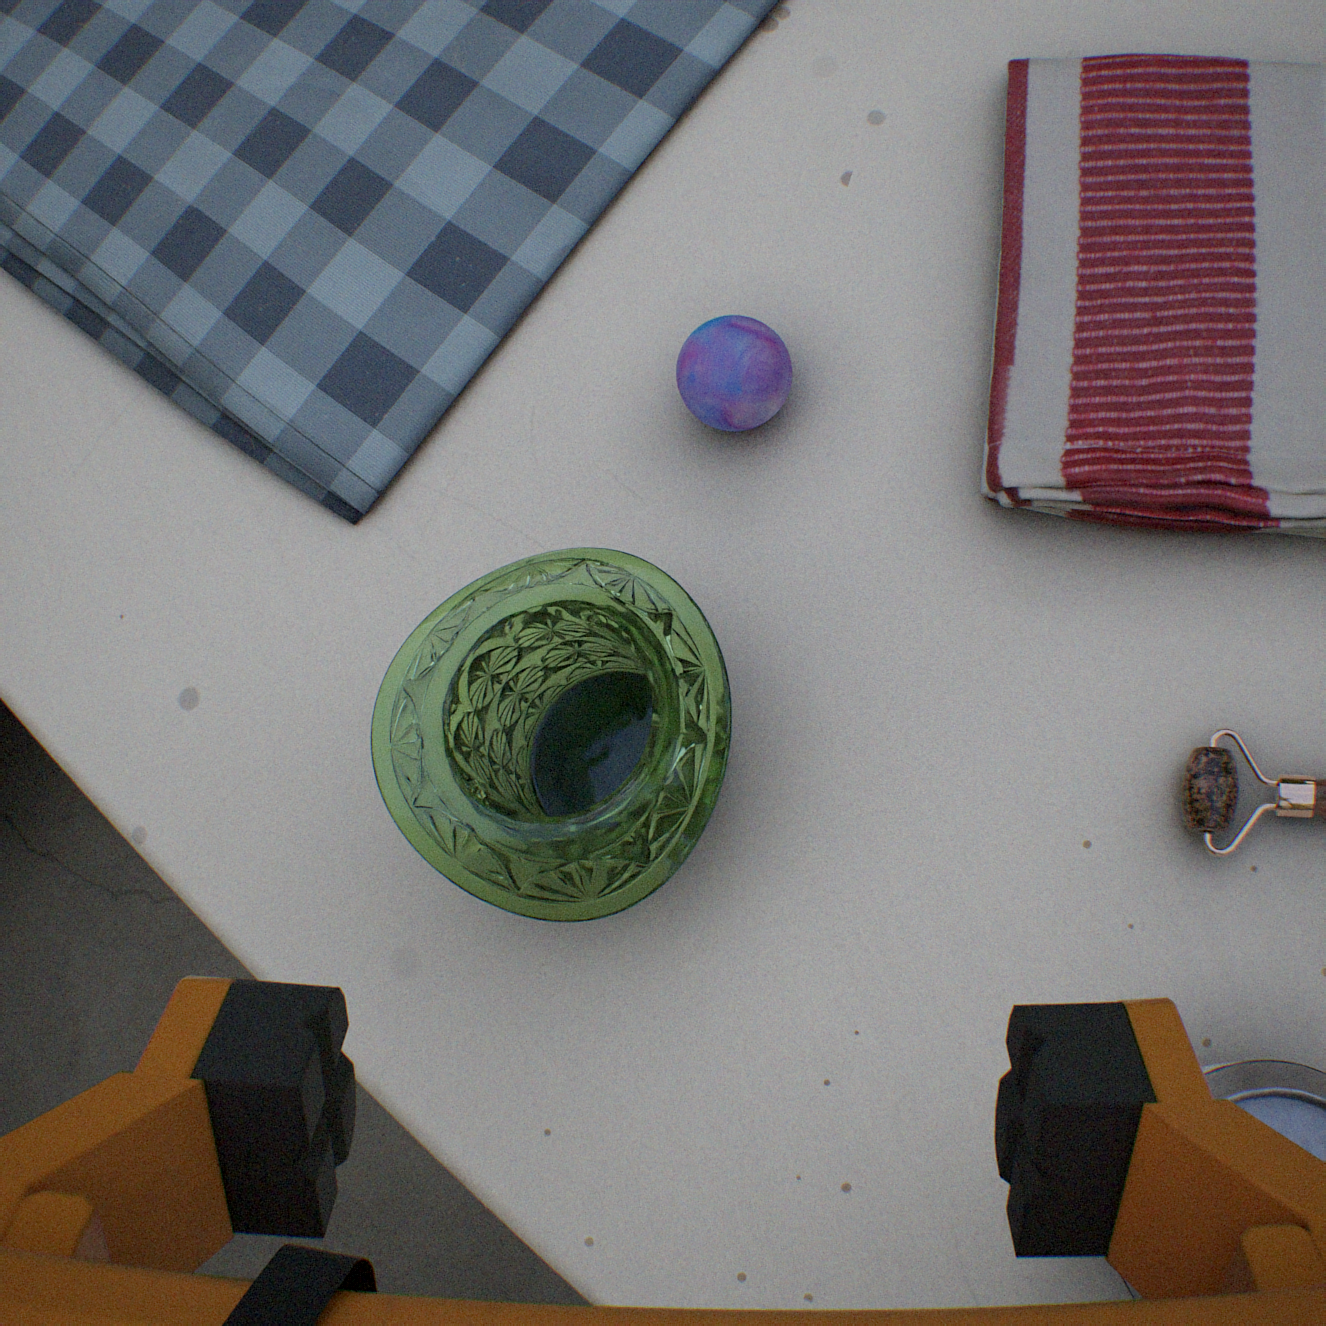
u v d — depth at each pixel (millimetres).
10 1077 1352
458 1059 481
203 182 590
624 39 558
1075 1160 126
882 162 524
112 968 1351
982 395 493
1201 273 470
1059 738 459
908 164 521
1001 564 477
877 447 498
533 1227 461
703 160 542
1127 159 486
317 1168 132
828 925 463
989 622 474
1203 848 439
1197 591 459
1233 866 435
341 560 538
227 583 548
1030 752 460
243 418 555
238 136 593
